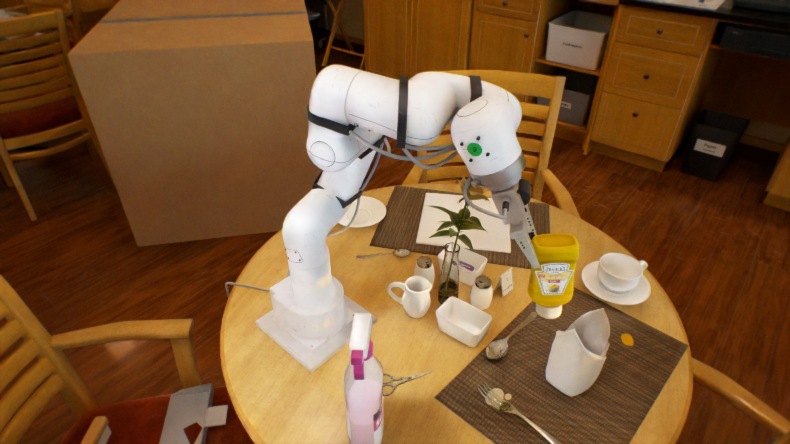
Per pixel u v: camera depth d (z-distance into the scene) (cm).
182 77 205.2
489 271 123.7
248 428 90.3
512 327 109.1
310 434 89.2
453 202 146.7
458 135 67.7
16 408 106.1
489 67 340.7
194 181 232.1
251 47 203.7
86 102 203.6
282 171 237.8
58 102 265.7
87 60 195.0
